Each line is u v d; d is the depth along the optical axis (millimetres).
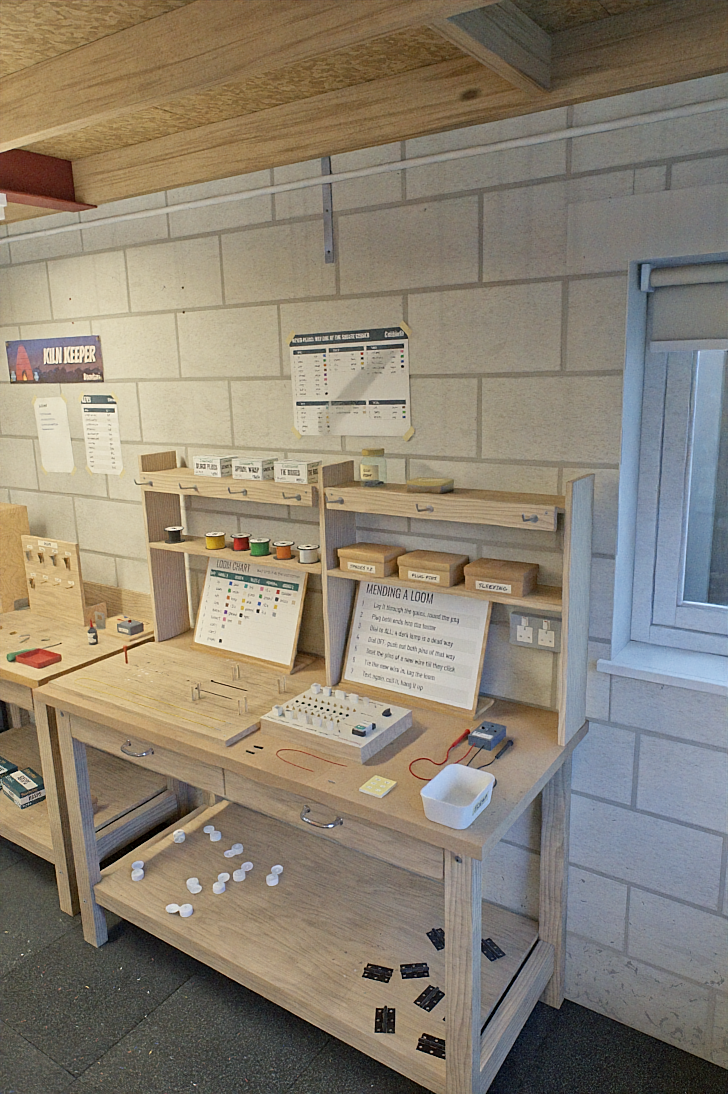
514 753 1896
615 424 1869
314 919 2313
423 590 2064
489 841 1567
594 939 2189
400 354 2156
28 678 2456
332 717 2015
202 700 2205
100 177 2611
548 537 2024
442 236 2019
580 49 1703
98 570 3132
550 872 2168
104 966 2459
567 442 1943
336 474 2228
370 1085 2029
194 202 2435
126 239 2665
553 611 2058
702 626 2027
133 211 2620
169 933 2306
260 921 2311
